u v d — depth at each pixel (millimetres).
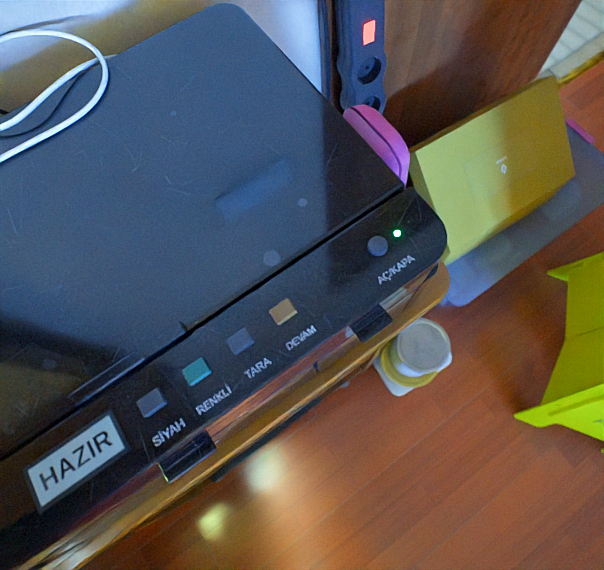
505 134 747
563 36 1343
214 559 885
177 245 270
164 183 287
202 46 331
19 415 237
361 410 978
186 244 270
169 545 897
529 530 879
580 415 787
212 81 318
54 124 310
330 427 968
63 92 321
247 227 273
